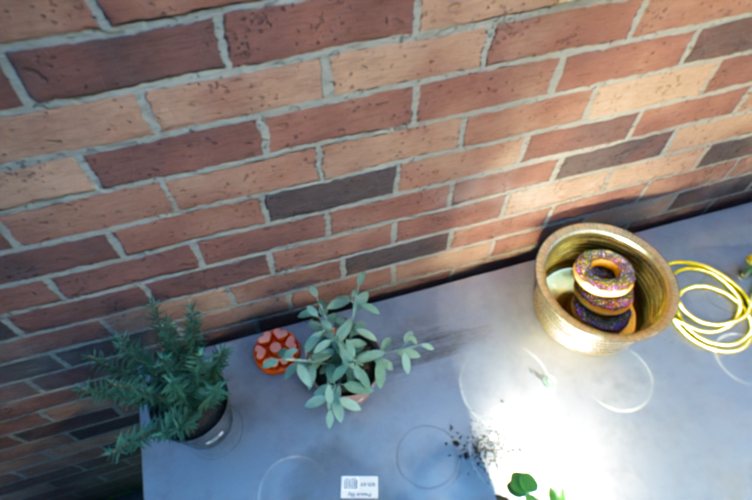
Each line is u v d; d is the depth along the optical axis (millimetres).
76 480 1406
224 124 625
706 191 1118
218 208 736
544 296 896
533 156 848
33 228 668
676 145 943
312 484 835
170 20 509
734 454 853
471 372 937
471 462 850
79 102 550
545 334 977
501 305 1013
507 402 905
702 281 1037
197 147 641
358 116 675
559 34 662
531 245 1086
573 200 992
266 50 564
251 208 755
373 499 821
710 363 941
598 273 980
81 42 502
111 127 584
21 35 483
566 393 913
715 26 731
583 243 1002
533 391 916
